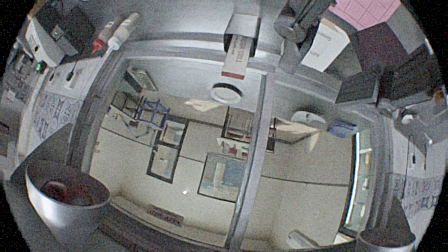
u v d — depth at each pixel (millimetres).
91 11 236
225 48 324
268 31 324
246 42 299
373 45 147
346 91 70
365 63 174
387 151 325
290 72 85
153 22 348
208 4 277
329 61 293
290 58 68
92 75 393
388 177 284
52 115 358
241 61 293
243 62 293
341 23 196
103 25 327
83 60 418
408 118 239
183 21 344
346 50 261
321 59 301
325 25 201
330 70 365
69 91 385
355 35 191
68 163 310
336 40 222
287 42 57
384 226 201
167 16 325
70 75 354
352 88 63
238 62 293
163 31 390
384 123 365
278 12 254
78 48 298
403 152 278
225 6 276
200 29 370
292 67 78
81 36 284
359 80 56
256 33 263
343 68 327
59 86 408
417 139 264
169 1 269
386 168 310
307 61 330
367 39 159
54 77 408
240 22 275
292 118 677
